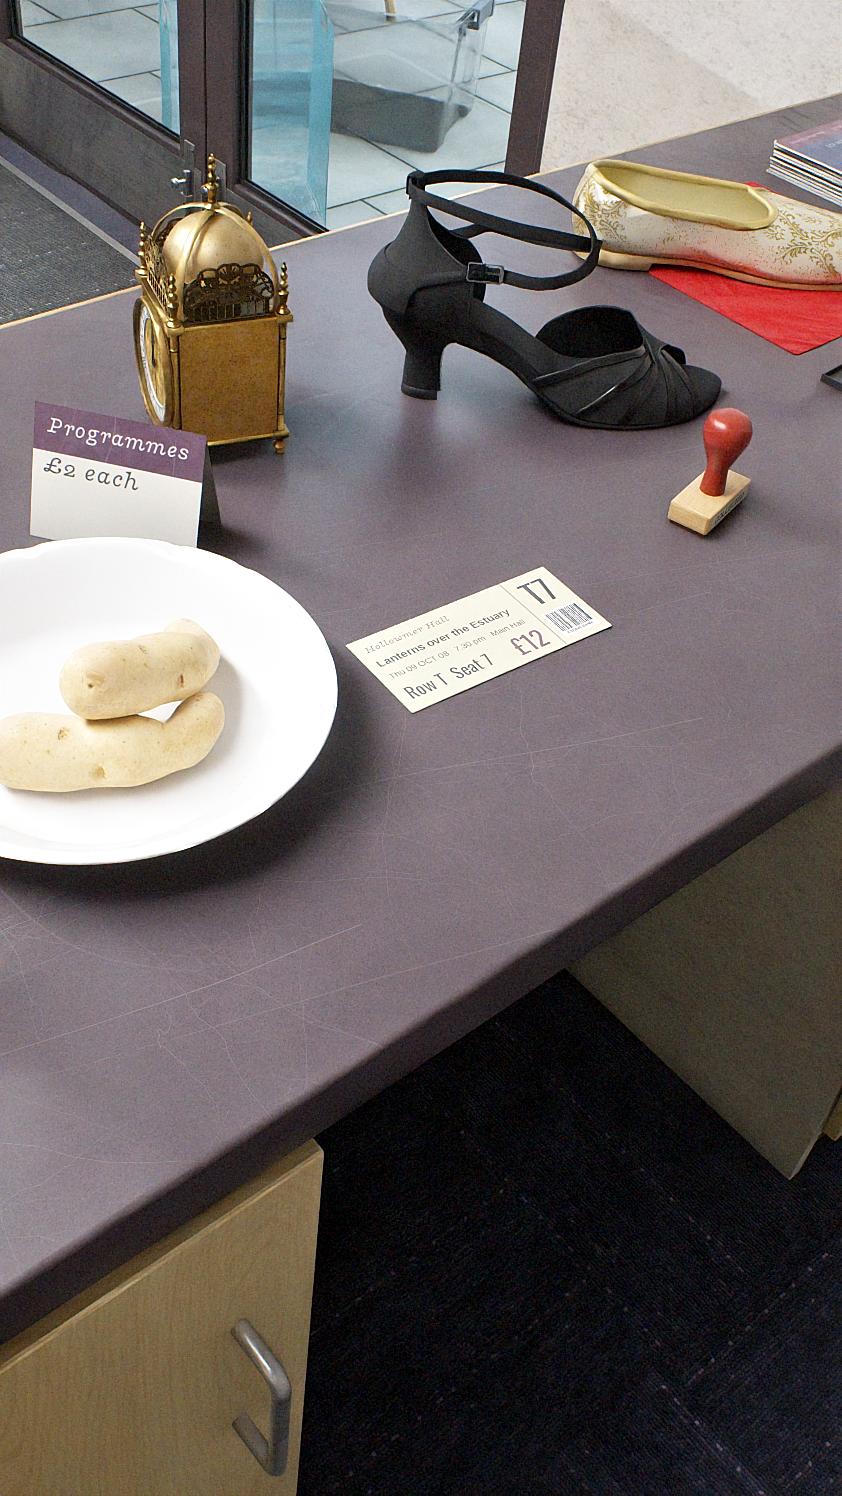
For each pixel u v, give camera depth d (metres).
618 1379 1.403
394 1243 1.486
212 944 0.631
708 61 1.694
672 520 0.886
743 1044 1.537
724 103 1.702
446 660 0.777
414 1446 1.342
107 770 0.664
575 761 0.731
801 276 1.117
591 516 0.886
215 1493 0.808
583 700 0.765
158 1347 0.623
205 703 0.696
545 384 0.938
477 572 0.836
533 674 0.776
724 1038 1.560
